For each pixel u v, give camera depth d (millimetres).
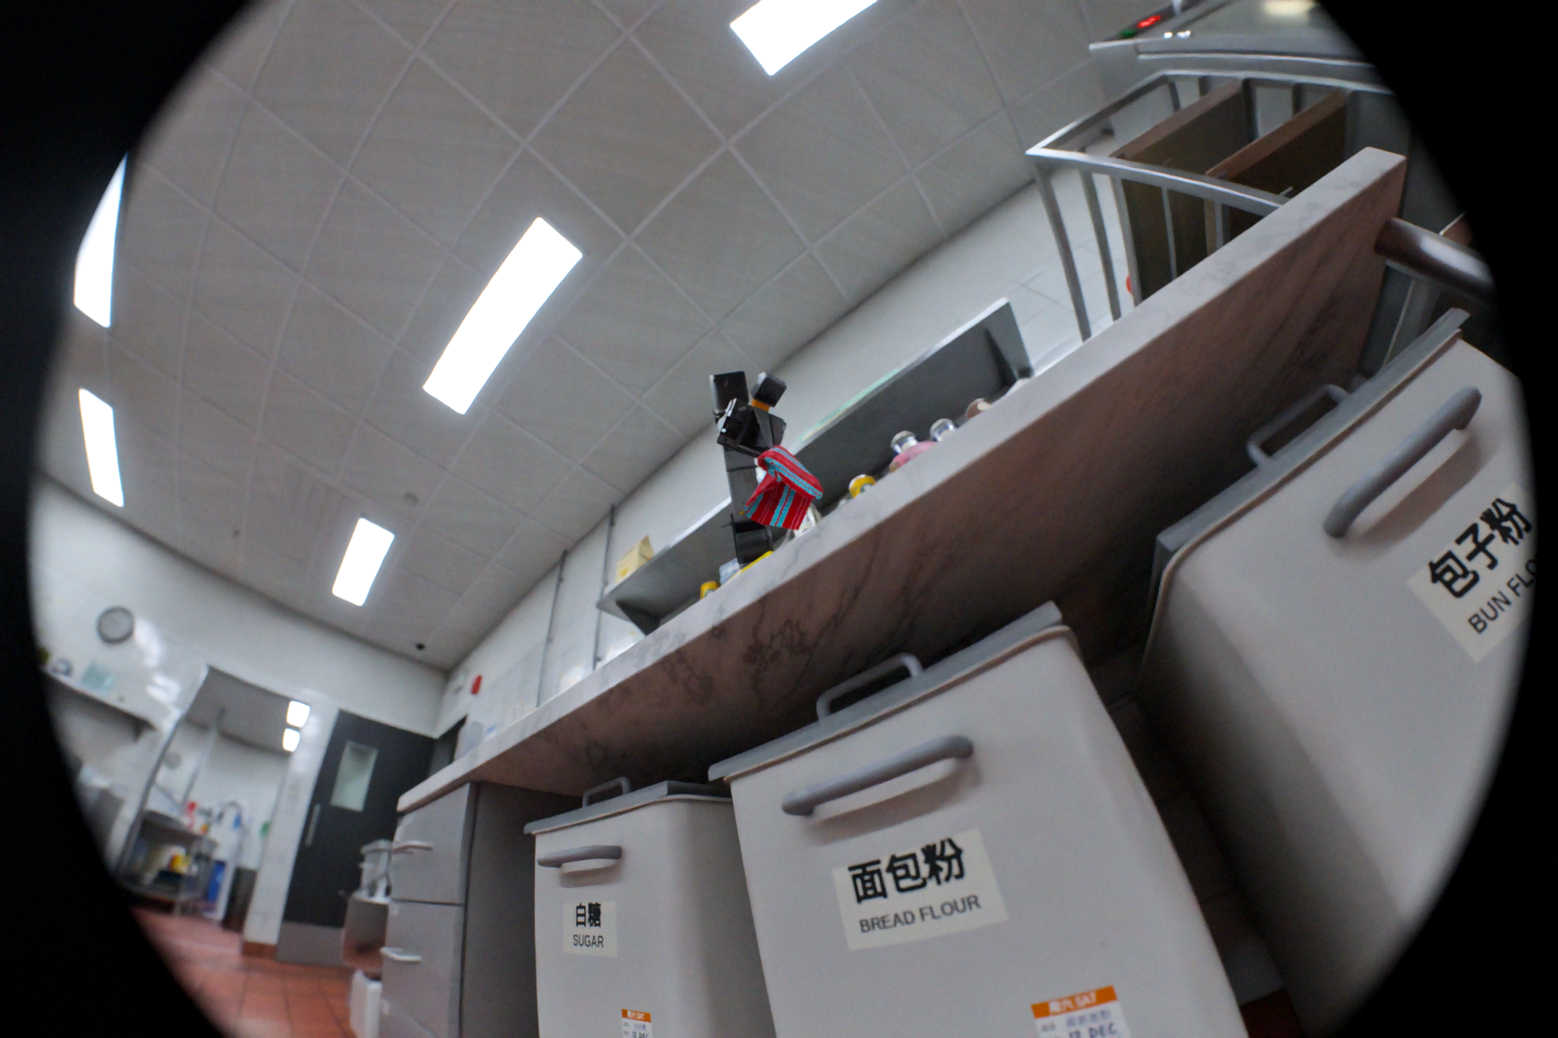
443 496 2532
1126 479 351
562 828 495
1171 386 277
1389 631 132
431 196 1390
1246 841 298
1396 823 96
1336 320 243
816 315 2207
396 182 1296
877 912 248
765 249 1916
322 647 3022
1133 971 145
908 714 311
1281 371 281
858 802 301
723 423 652
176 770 3614
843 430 1351
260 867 1734
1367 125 297
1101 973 154
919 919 230
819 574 364
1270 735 193
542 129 1339
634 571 1685
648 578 1691
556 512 2831
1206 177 398
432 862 606
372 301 1613
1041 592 475
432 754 3263
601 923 379
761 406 673
